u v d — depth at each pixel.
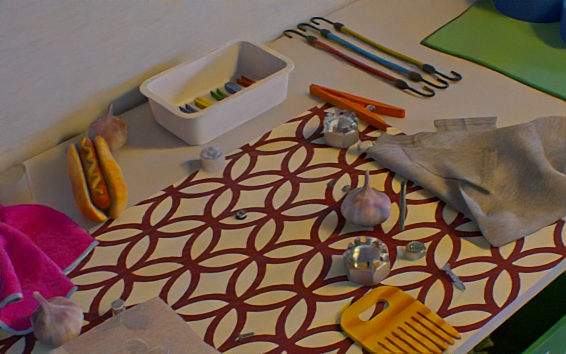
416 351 0.891
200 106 1.259
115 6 1.183
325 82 1.307
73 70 1.184
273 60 1.267
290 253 1.016
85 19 1.160
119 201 1.050
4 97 1.130
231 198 1.102
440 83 1.288
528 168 1.069
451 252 1.003
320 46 1.381
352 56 1.362
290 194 1.102
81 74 1.196
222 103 1.168
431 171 1.103
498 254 0.996
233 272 0.997
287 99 1.276
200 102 1.257
